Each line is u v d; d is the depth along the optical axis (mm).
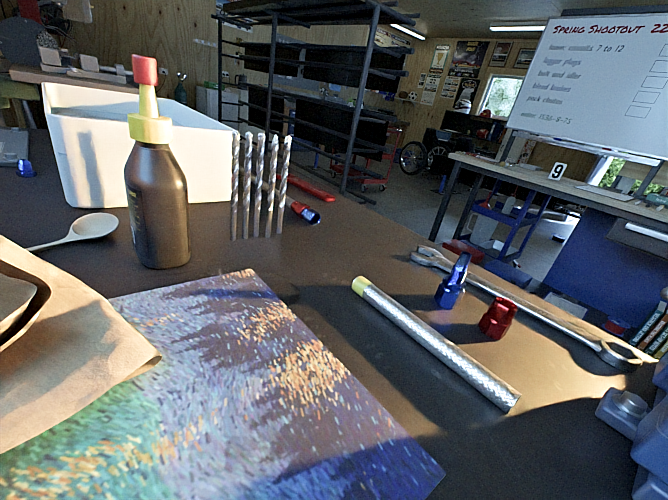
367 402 191
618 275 1902
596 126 1765
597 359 281
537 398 225
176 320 222
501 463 176
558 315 339
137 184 240
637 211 1381
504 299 280
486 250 2567
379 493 147
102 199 358
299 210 446
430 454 173
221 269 298
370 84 2243
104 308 204
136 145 245
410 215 3696
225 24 4811
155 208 250
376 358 231
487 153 5707
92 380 157
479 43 6112
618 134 1702
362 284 294
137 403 164
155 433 152
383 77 2147
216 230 370
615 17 1631
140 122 232
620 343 290
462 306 319
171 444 149
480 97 6260
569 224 4803
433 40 6812
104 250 291
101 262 274
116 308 222
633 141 1662
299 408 179
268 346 216
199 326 221
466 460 174
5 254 178
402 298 312
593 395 239
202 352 201
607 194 1528
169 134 248
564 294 1976
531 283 2083
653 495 163
